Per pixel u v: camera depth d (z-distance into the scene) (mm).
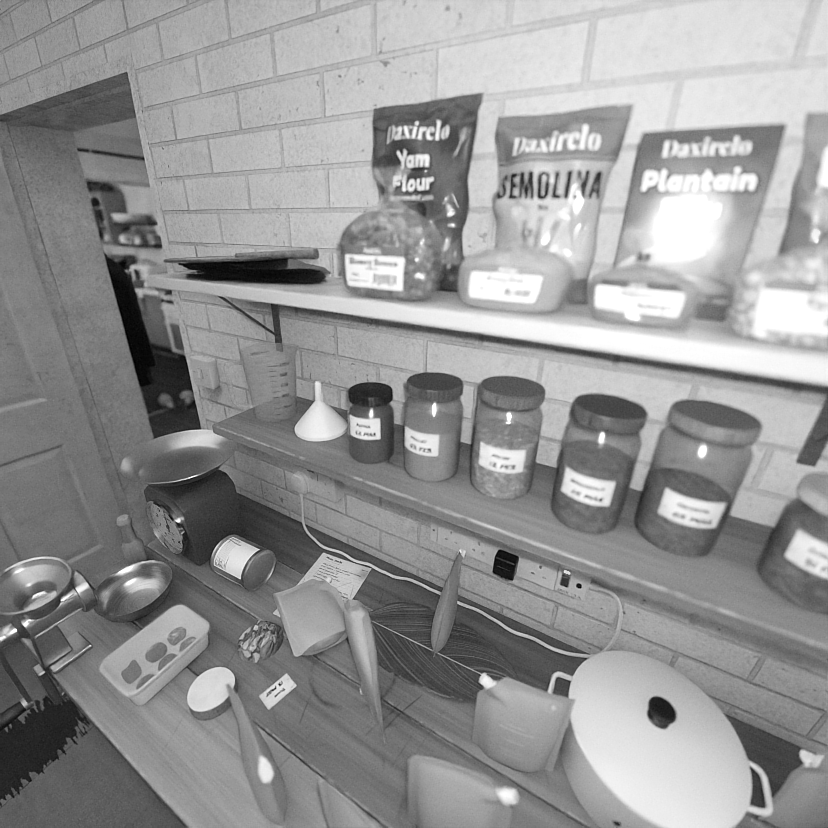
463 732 698
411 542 994
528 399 564
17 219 1399
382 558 1073
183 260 702
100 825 1185
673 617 719
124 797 1250
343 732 693
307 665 802
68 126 1418
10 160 1380
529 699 588
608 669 681
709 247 457
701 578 495
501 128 535
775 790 622
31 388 1557
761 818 586
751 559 526
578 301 566
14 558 1636
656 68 478
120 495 1981
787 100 434
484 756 665
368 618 679
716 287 466
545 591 842
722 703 729
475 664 811
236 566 930
